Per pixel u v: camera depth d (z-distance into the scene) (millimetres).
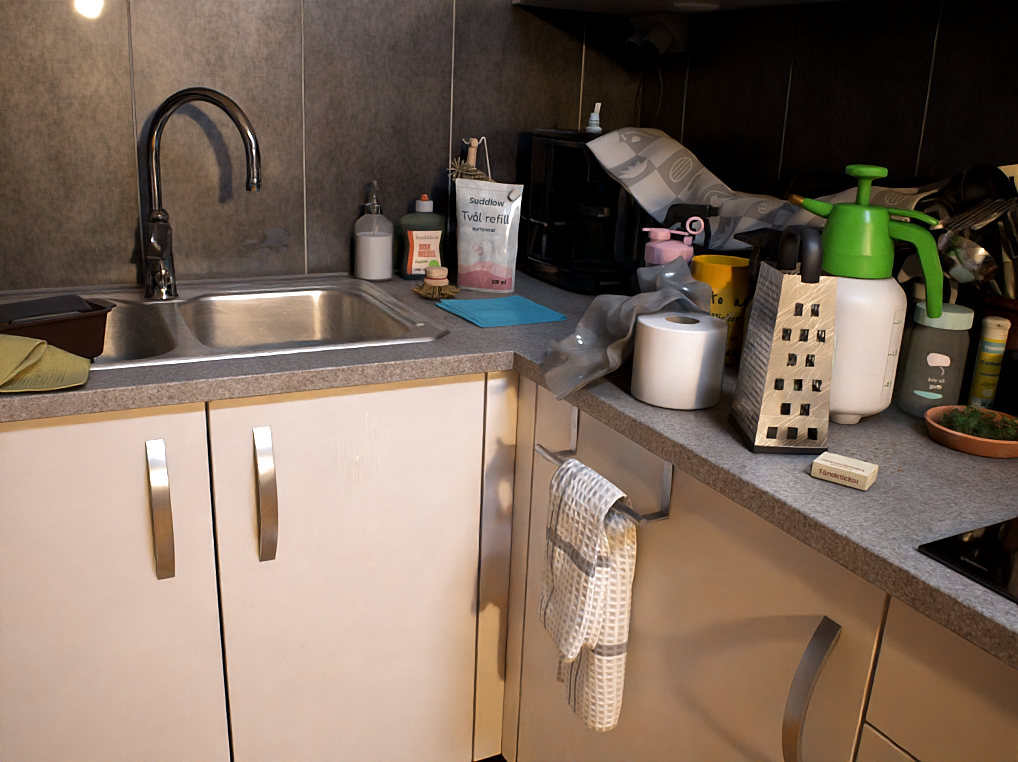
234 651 1270
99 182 1556
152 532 1168
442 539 1377
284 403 1201
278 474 1226
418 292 1609
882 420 1077
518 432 1378
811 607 854
